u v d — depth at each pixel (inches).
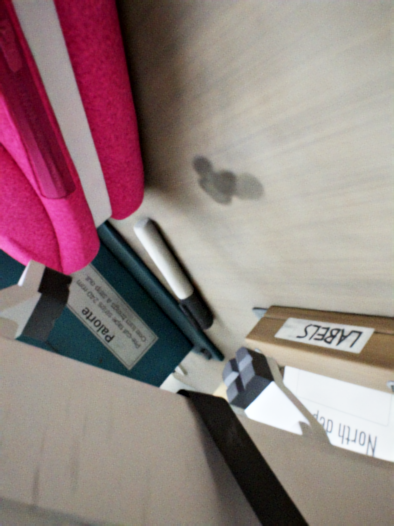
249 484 3.61
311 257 9.87
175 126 9.80
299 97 6.95
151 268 18.18
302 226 9.28
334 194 7.98
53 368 3.80
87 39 7.50
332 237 8.88
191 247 13.91
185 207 12.24
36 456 3.08
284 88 7.03
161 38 8.08
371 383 9.09
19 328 5.17
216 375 23.80
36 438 3.19
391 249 7.99
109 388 3.98
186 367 27.63
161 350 20.25
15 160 8.12
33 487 2.88
